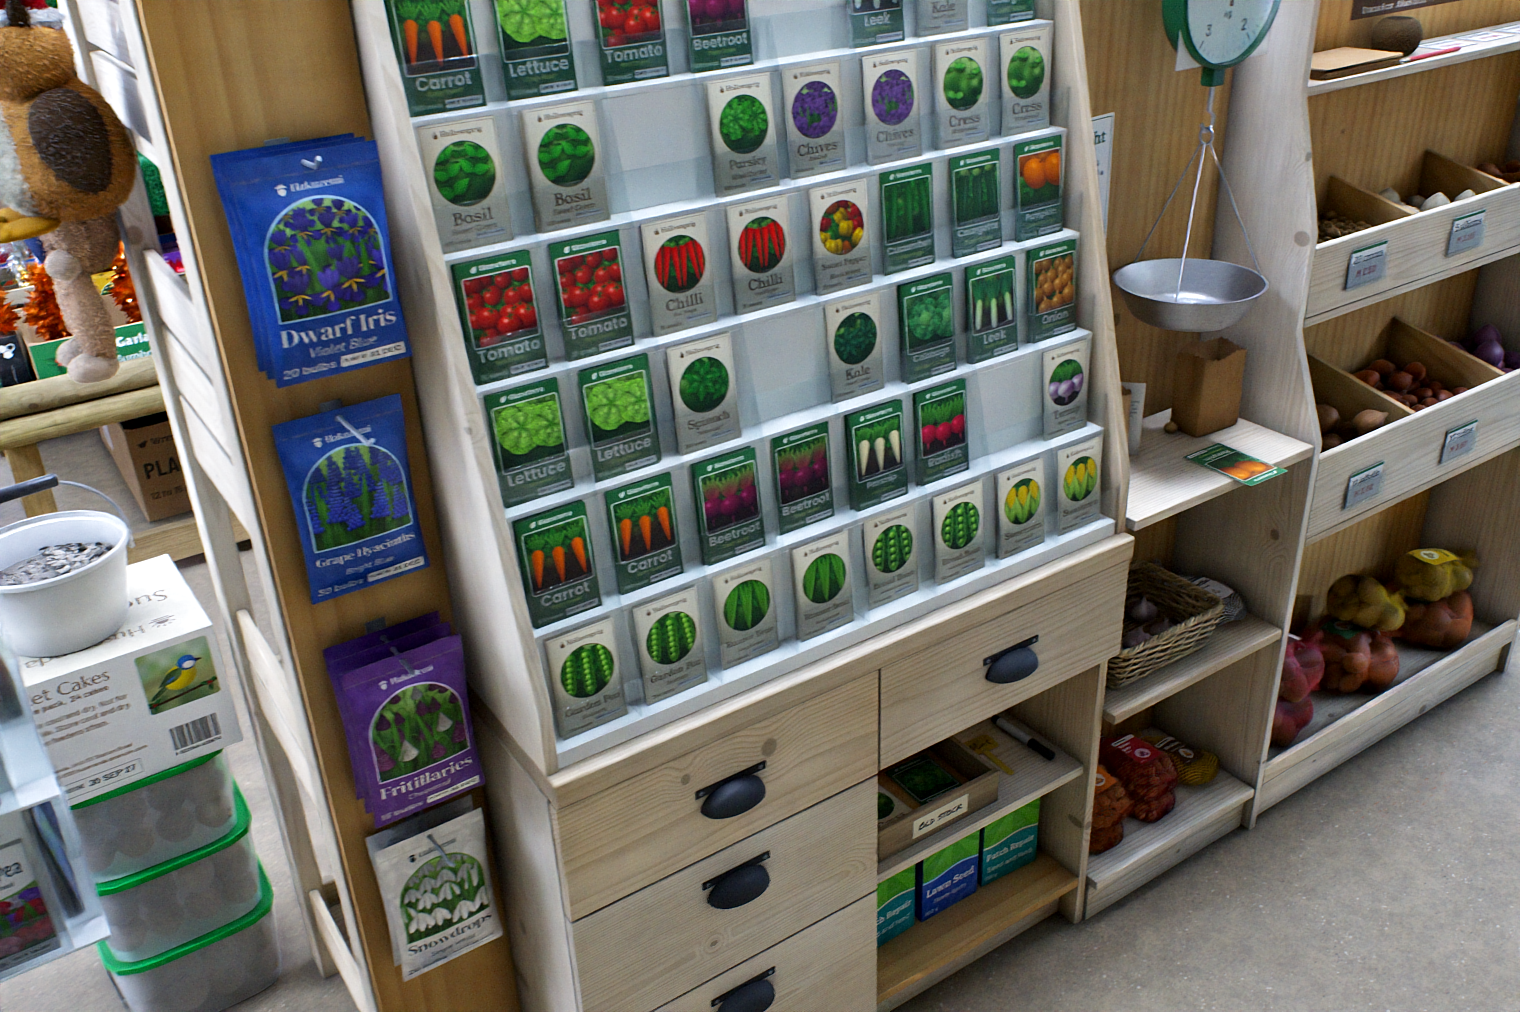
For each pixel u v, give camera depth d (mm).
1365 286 2143
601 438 1479
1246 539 2286
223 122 1262
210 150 1265
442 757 1550
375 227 1279
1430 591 2743
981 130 1722
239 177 1201
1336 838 2450
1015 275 1760
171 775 1976
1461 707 2780
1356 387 2347
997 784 2055
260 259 1232
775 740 1659
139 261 1672
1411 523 2907
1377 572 2903
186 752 1982
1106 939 2257
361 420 1426
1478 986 2135
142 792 2013
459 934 1715
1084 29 1834
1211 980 2169
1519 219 2336
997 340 1770
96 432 4406
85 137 1332
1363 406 2346
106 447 4292
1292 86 1965
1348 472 2198
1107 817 2263
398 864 1631
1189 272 2056
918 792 2082
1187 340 2221
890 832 1948
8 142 1329
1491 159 2540
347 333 1301
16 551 1954
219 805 2071
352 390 1433
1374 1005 2110
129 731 1918
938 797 1995
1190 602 2249
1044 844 2295
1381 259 2133
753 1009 1793
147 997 2124
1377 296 2173
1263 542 2257
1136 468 2065
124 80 1412
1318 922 2270
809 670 1654
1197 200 2102
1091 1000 2143
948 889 2172
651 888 1633
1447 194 2393
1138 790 2329
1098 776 2305
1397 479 2300
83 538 1988
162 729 1946
